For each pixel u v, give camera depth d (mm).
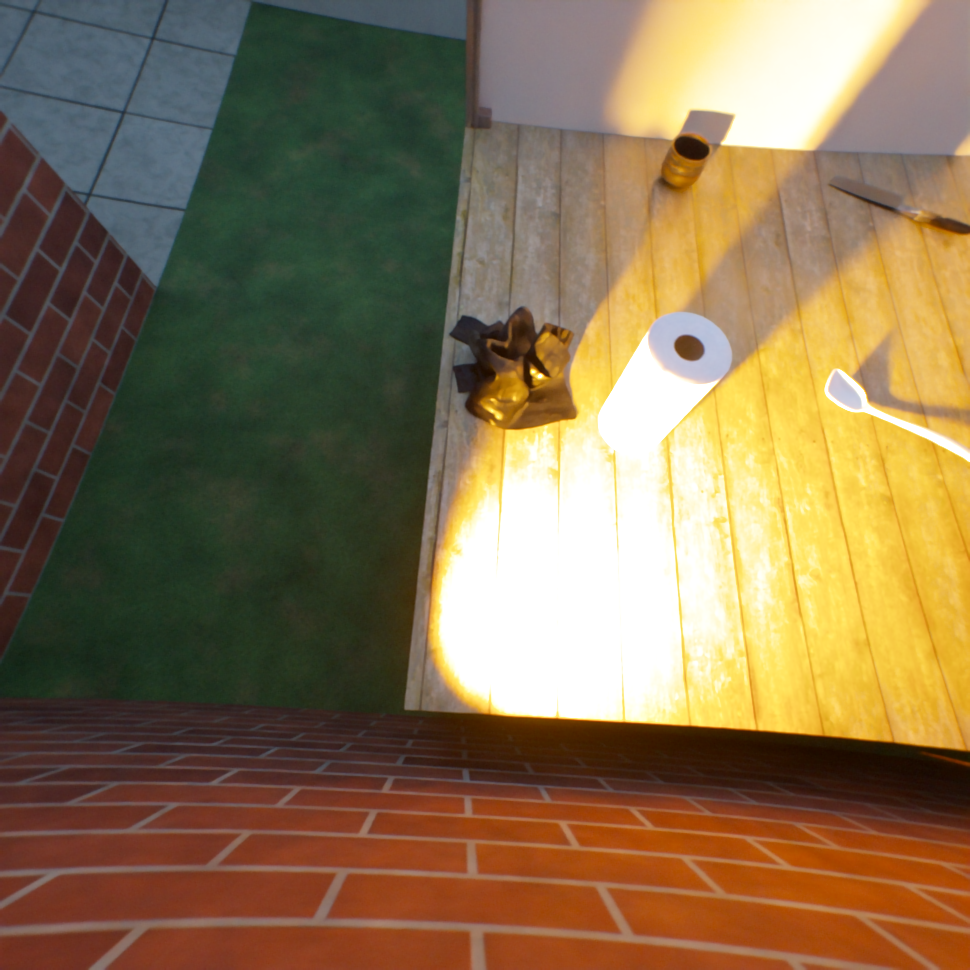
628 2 908
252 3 2265
